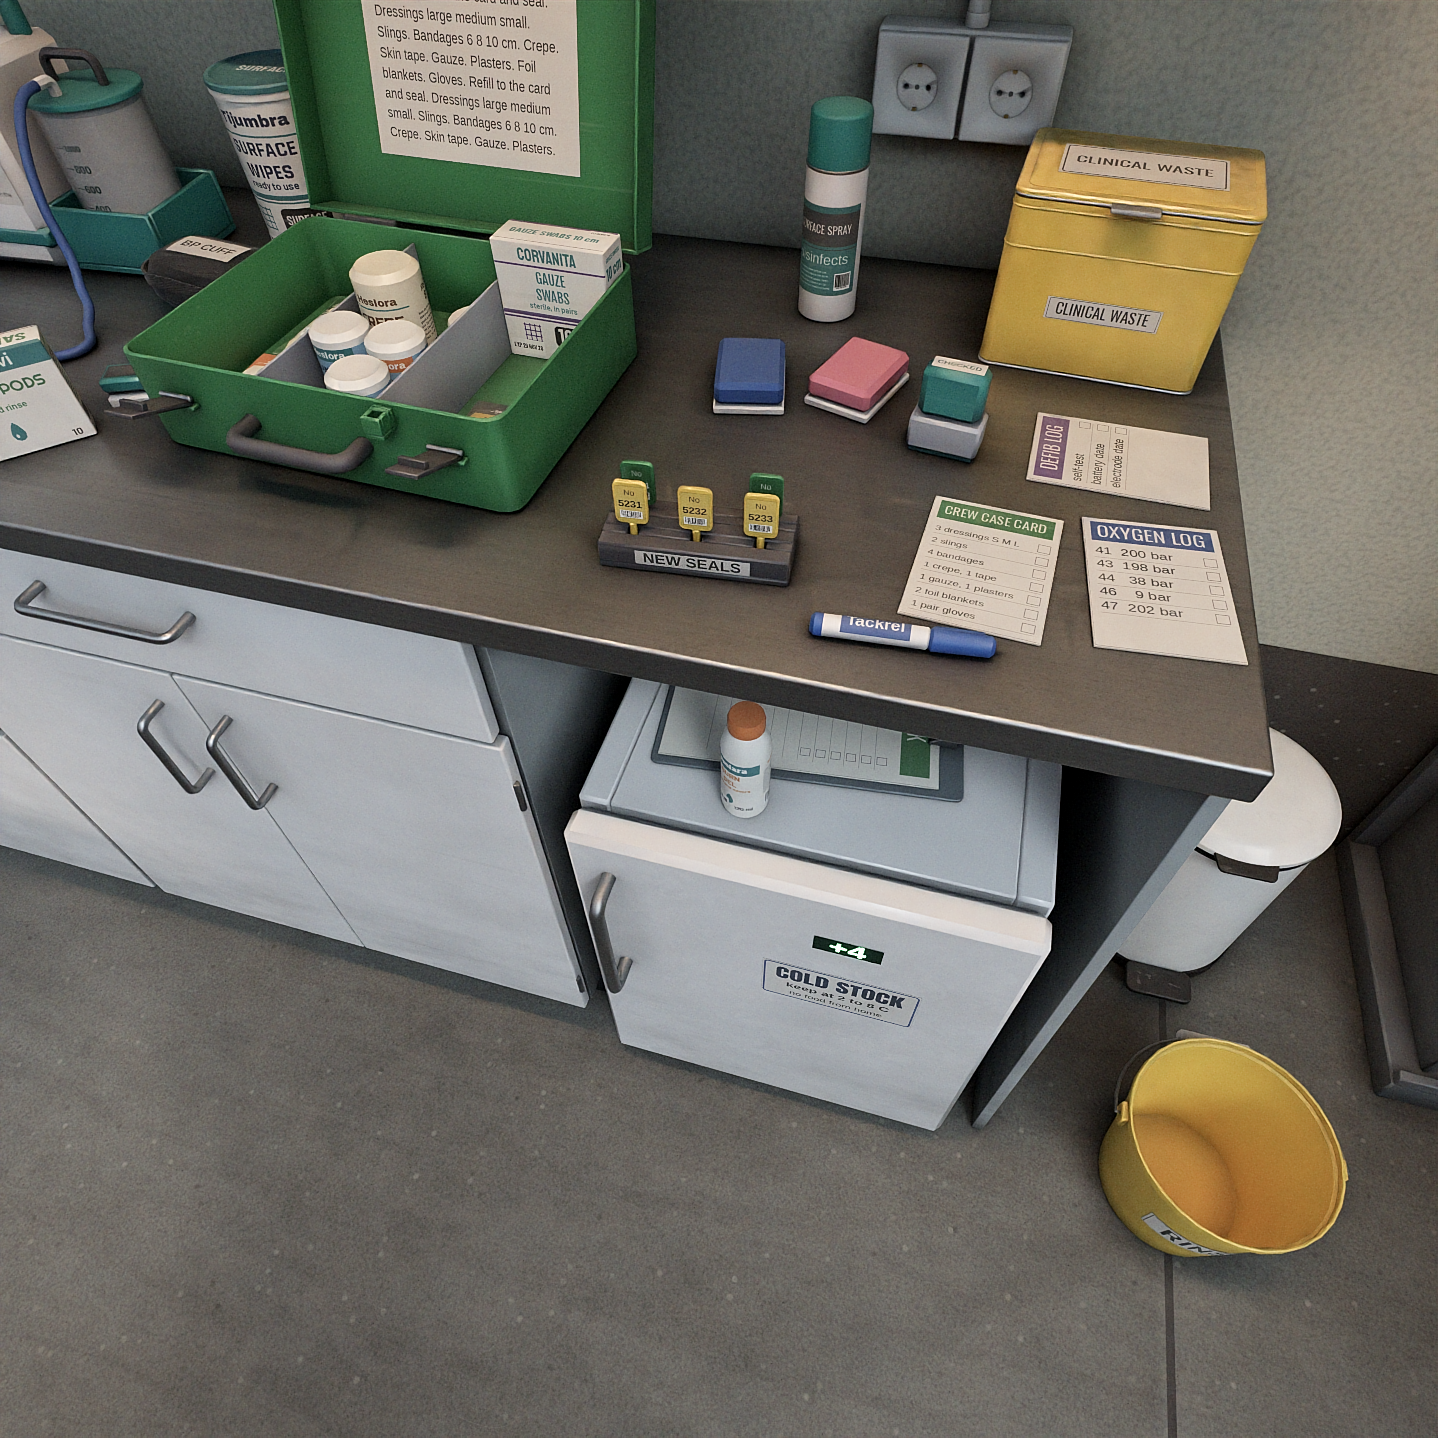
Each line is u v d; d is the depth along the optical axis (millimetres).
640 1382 1126
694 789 927
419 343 781
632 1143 1299
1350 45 807
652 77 797
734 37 929
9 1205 1262
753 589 703
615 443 826
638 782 934
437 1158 1291
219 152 1179
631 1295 1183
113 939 1511
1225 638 659
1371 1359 1128
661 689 1012
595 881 951
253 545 745
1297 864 1164
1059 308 839
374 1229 1236
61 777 1192
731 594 700
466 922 1188
